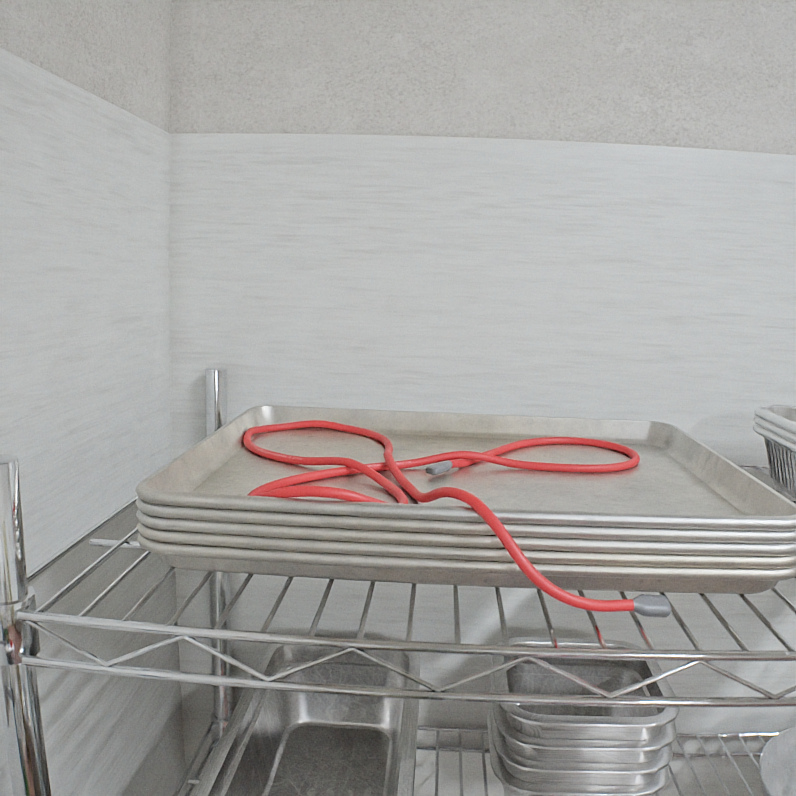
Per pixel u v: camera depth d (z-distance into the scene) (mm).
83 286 630
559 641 772
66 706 611
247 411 741
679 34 770
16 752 423
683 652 391
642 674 738
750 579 447
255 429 722
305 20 788
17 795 430
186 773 781
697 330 813
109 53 653
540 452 699
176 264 833
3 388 513
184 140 812
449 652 396
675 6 765
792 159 780
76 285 617
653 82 779
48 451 580
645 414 830
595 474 623
